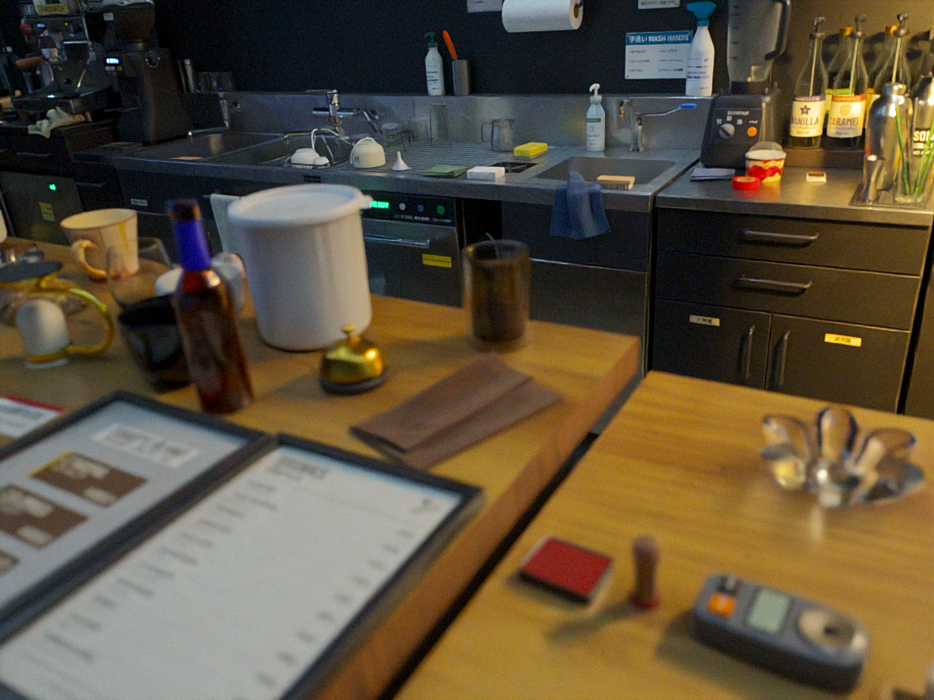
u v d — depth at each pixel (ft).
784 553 2.167
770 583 2.067
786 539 2.218
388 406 2.733
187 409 2.692
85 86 10.749
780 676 1.800
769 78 7.321
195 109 10.945
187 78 10.822
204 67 10.856
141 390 2.979
